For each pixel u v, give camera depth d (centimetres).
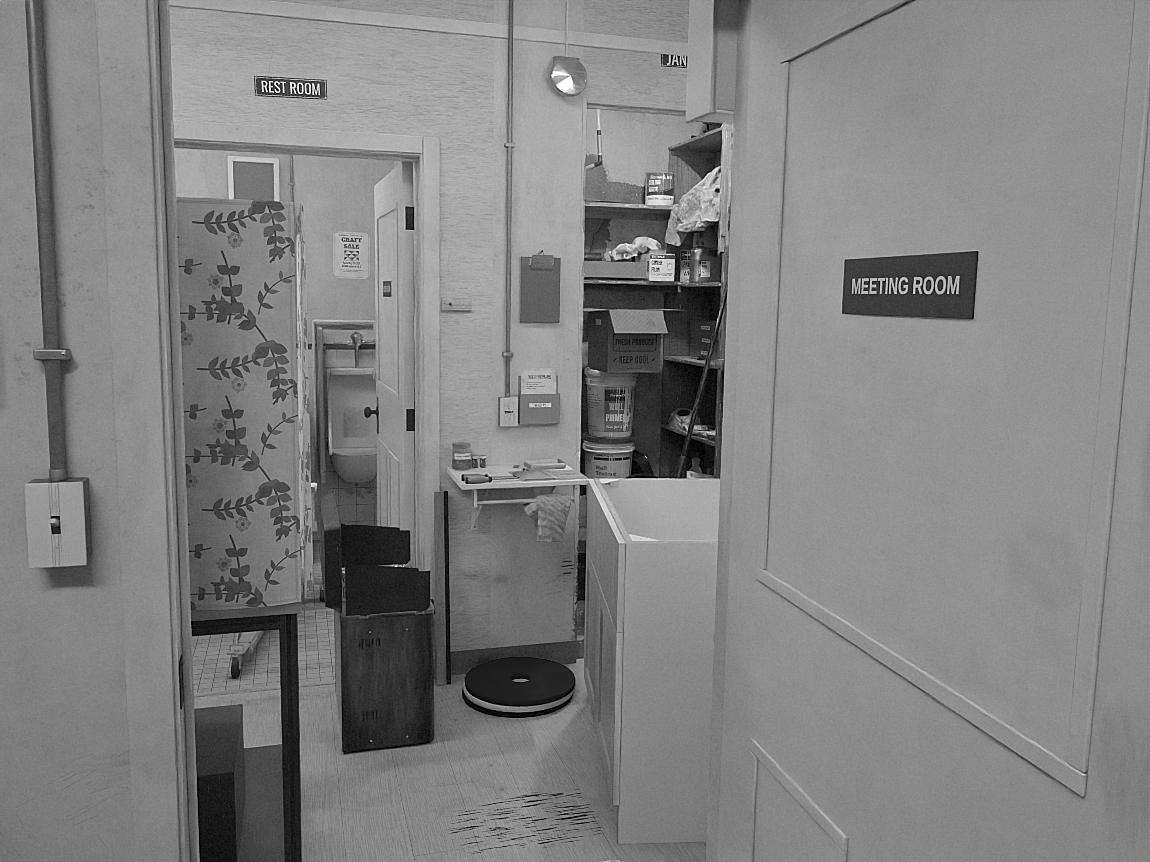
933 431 105.3
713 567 259.5
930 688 105.5
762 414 146.8
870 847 119.0
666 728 264.6
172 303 135.5
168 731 137.2
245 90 335.0
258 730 333.2
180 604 141.2
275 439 186.1
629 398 534.1
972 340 98.7
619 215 565.7
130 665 134.5
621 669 261.4
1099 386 82.5
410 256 373.6
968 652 100.1
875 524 116.8
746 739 154.3
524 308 371.7
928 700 106.9
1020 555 92.3
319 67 341.0
